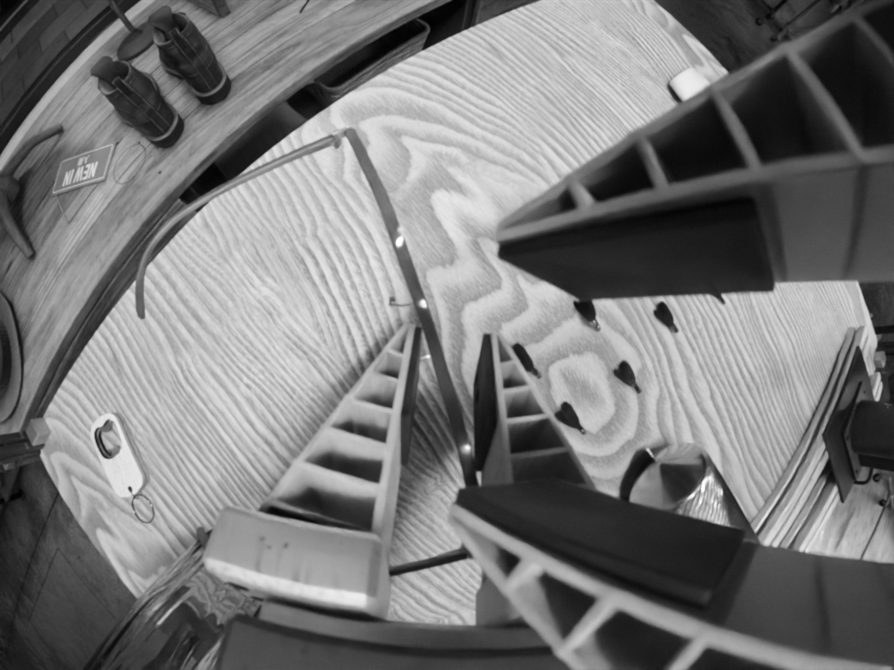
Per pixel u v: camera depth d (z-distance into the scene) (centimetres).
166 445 21.4
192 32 35.4
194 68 41.1
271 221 23.4
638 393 25.1
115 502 20.2
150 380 21.6
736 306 27.3
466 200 25.1
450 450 23.7
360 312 23.7
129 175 48.7
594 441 24.8
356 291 23.8
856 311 30.7
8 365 40.9
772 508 25.3
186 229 22.7
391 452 6.8
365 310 23.8
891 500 110.3
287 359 23.0
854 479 24.5
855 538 119.6
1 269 42.7
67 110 46.8
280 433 22.5
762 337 27.5
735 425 26.5
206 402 22.1
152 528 20.6
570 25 27.8
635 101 27.7
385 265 24.1
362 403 7.7
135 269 54.4
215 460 21.8
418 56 25.6
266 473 22.2
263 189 23.5
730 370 26.7
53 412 19.9
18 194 44.0
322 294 23.5
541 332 24.9
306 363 23.1
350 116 24.6
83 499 19.7
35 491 76.5
